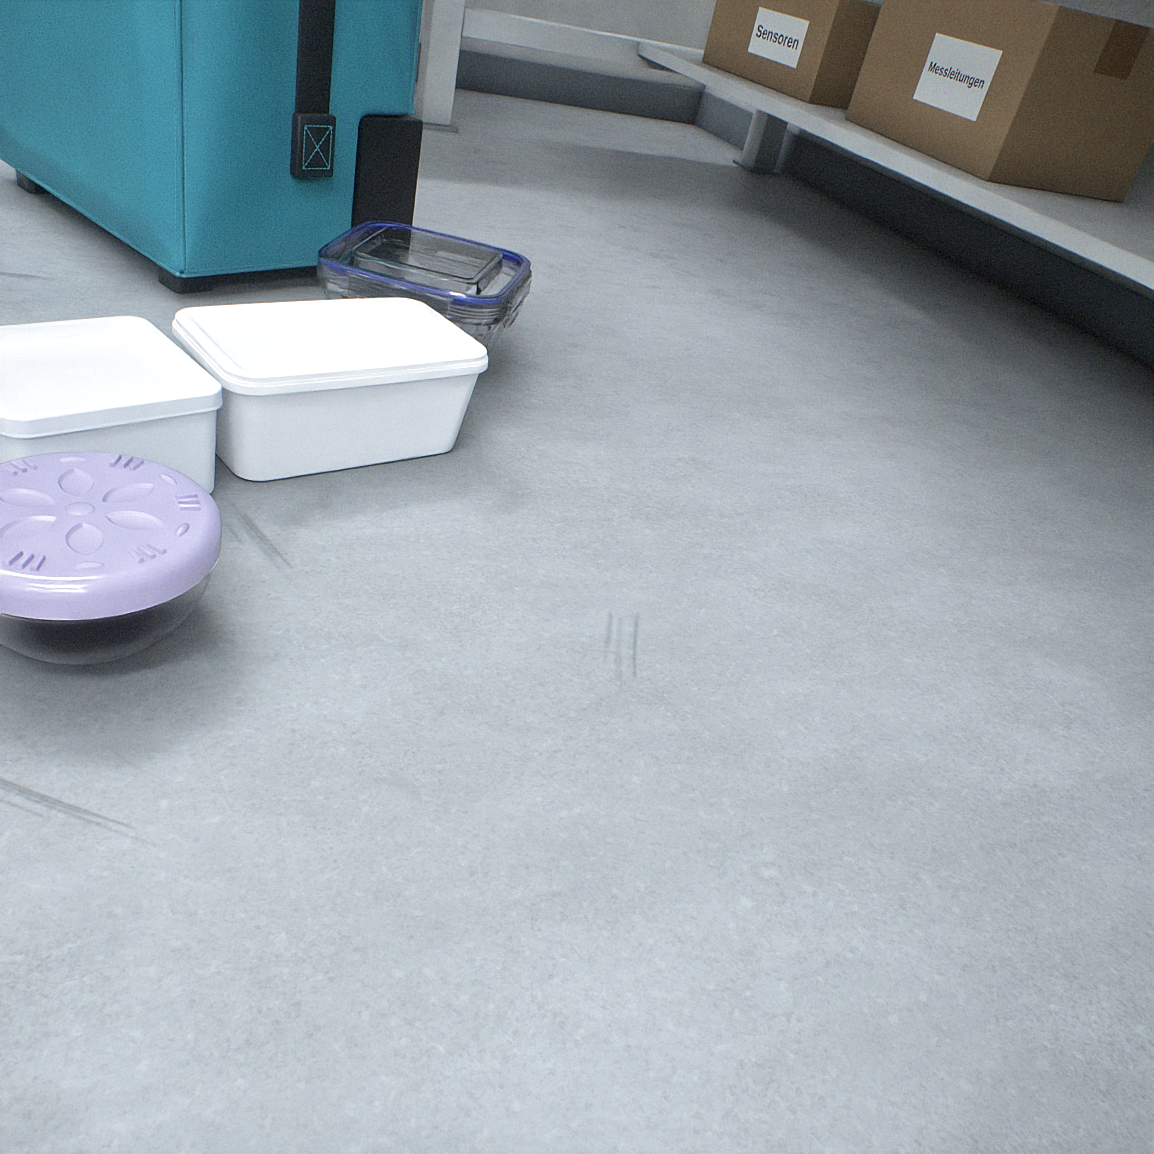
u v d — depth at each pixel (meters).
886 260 1.482
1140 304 1.281
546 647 0.543
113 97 0.787
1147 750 0.573
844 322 1.170
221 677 0.475
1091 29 1.010
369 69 0.843
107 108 0.799
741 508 0.725
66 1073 0.315
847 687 0.567
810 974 0.400
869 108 1.256
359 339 0.655
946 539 0.748
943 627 0.642
